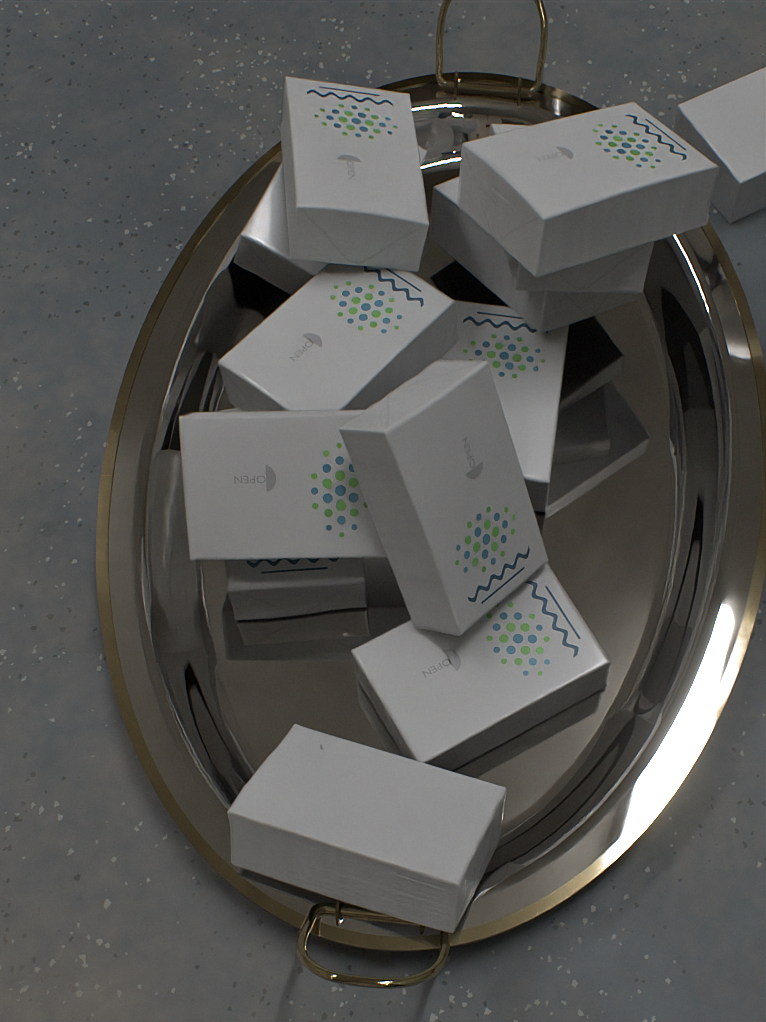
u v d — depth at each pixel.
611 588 0.670
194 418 0.590
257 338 0.646
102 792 0.624
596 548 0.678
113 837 0.616
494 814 0.579
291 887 0.584
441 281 0.743
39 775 0.627
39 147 0.776
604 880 0.612
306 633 0.657
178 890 0.607
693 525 0.677
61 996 0.587
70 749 0.632
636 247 0.640
